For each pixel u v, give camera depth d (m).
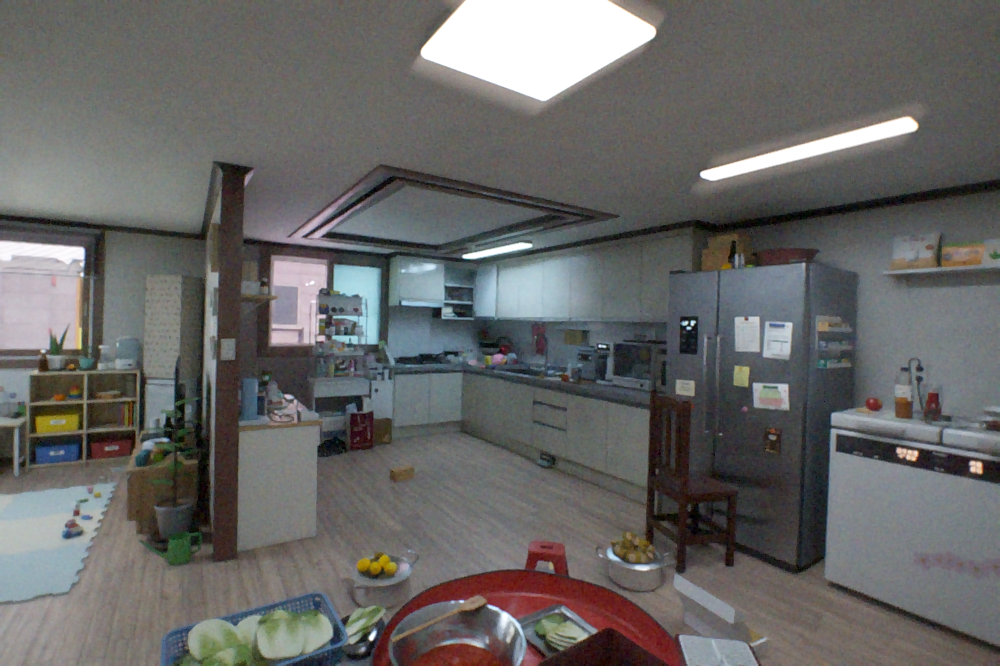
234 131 2.136
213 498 2.612
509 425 5.109
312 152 2.395
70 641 1.893
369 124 2.038
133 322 4.573
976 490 2.006
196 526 3.040
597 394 4.015
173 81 1.678
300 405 3.482
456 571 2.601
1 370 4.036
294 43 1.438
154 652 1.862
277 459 2.845
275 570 2.543
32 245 4.102
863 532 2.357
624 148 2.238
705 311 3.104
